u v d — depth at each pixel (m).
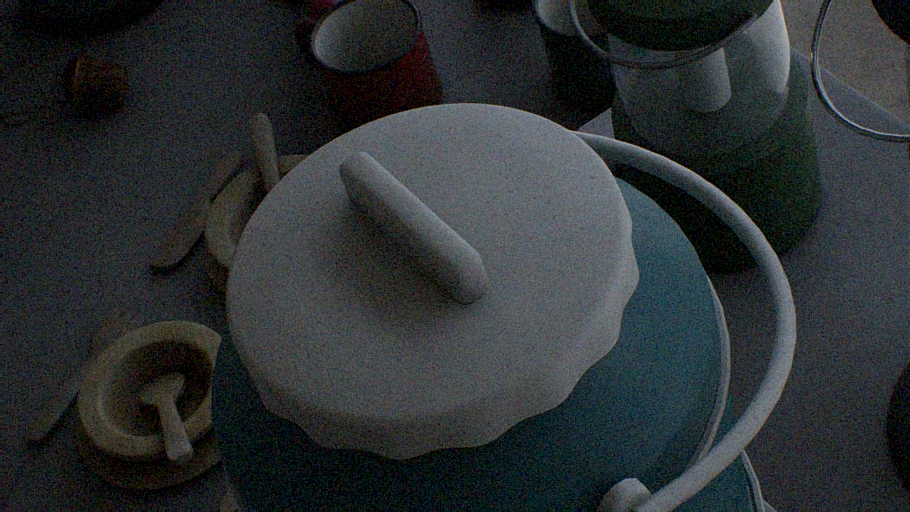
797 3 2.573
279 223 0.861
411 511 0.809
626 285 0.817
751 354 1.300
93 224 1.525
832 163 1.391
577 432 0.808
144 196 1.532
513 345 0.788
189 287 1.458
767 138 1.276
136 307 1.458
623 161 0.967
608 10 1.213
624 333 0.826
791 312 0.875
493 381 0.781
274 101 1.568
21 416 1.415
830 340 1.293
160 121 1.584
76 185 1.558
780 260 1.345
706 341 0.849
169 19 1.664
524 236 0.820
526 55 1.535
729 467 0.900
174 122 1.579
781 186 1.300
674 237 0.885
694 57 1.188
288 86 1.575
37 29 1.697
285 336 0.818
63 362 1.439
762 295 1.330
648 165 0.958
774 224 1.320
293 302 0.827
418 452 0.794
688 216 1.310
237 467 0.861
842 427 1.247
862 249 1.335
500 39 1.553
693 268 0.873
